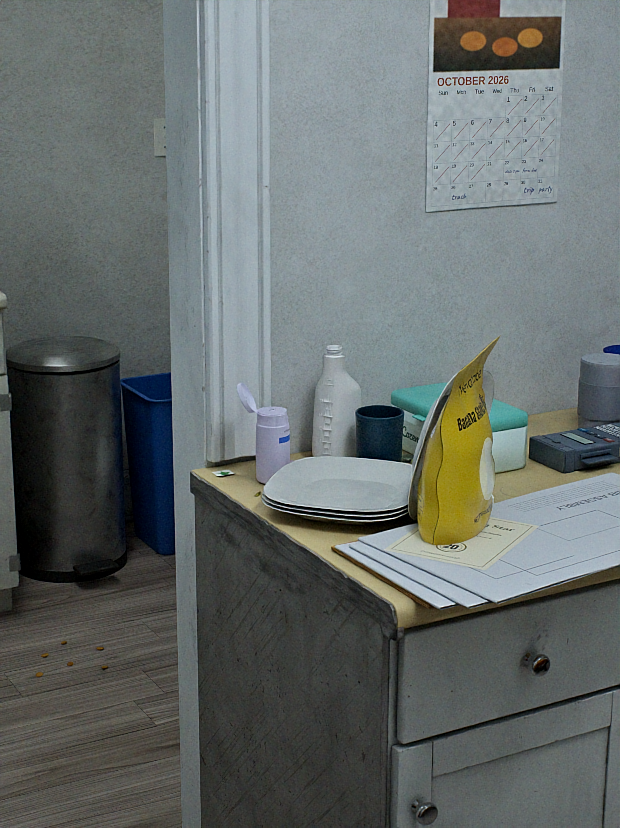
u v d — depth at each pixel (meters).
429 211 2.559
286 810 2.309
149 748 3.423
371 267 2.534
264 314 2.431
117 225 4.619
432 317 2.619
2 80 4.338
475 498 2.080
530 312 2.721
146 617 4.129
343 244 2.496
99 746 3.431
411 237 2.558
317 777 2.198
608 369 2.571
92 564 4.338
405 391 2.565
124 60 4.502
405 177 2.523
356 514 2.159
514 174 2.625
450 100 2.525
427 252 2.581
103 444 4.311
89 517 4.334
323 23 2.380
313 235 2.465
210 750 2.548
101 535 4.373
